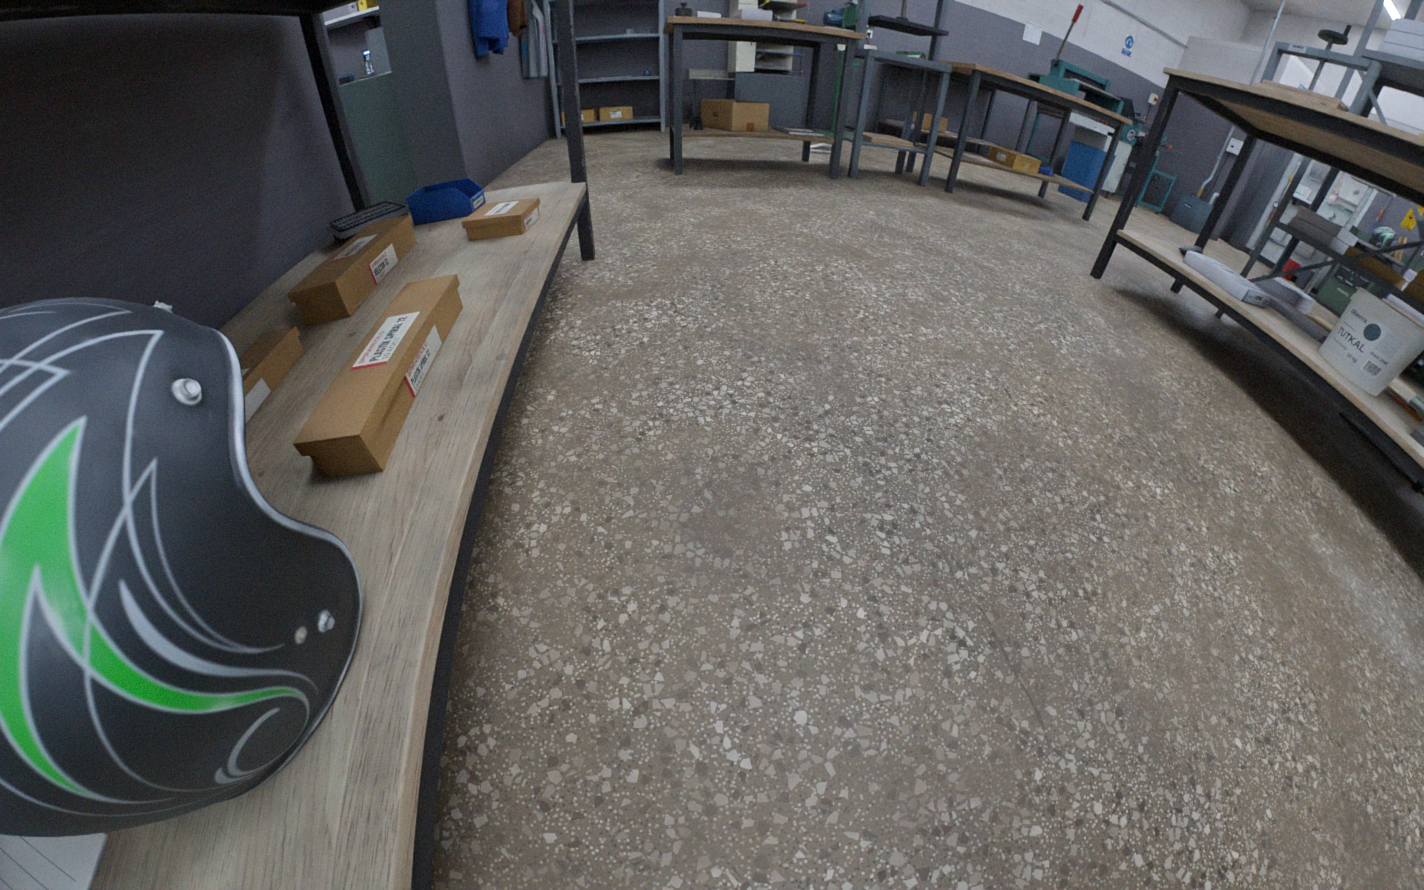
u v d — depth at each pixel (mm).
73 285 300
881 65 3561
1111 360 1001
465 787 354
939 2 1673
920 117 2371
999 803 346
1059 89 1903
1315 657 378
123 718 77
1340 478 685
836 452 714
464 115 1736
